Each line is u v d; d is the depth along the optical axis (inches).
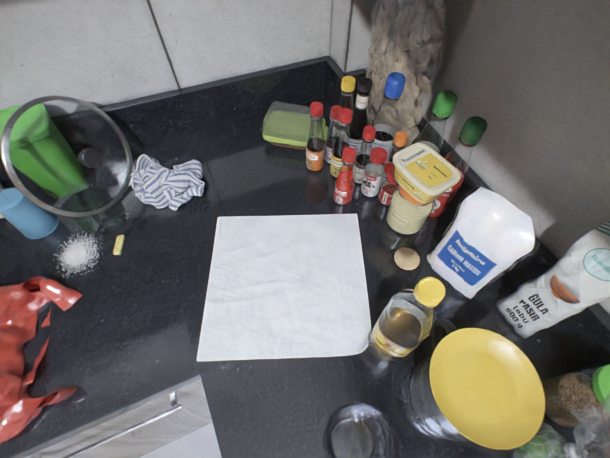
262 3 28.86
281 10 29.97
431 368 17.84
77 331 23.71
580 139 18.84
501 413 17.30
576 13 16.93
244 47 31.20
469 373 18.31
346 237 28.56
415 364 23.18
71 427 20.59
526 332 23.62
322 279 26.39
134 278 26.01
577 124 18.71
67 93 28.07
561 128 19.59
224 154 33.47
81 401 21.37
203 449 46.40
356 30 30.71
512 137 22.78
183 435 44.00
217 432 20.67
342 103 35.93
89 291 25.34
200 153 33.45
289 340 23.76
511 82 21.46
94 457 32.51
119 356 22.89
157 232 28.33
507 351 18.68
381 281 26.49
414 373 22.16
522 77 20.68
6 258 26.61
